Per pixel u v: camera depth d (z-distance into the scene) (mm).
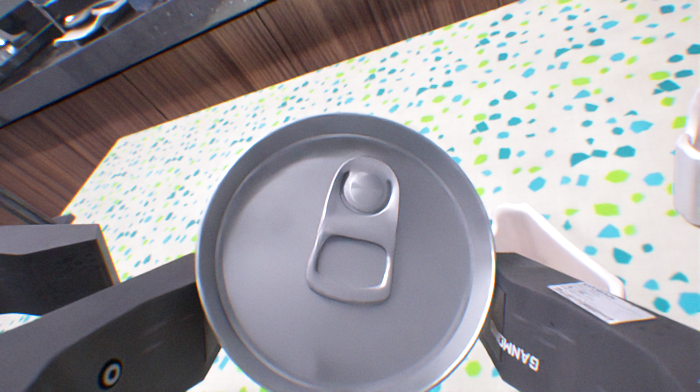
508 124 414
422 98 507
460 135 436
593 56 419
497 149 400
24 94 968
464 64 512
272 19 801
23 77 957
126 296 91
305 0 759
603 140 352
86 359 75
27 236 132
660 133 332
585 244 304
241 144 649
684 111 334
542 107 408
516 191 360
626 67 391
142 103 1048
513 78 454
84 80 894
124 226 657
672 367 66
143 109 1064
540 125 394
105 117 1117
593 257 295
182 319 97
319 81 662
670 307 255
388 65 594
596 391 81
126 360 84
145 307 89
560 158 361
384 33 778
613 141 347
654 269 272
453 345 104
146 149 820
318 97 630
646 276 272
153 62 940
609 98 377
